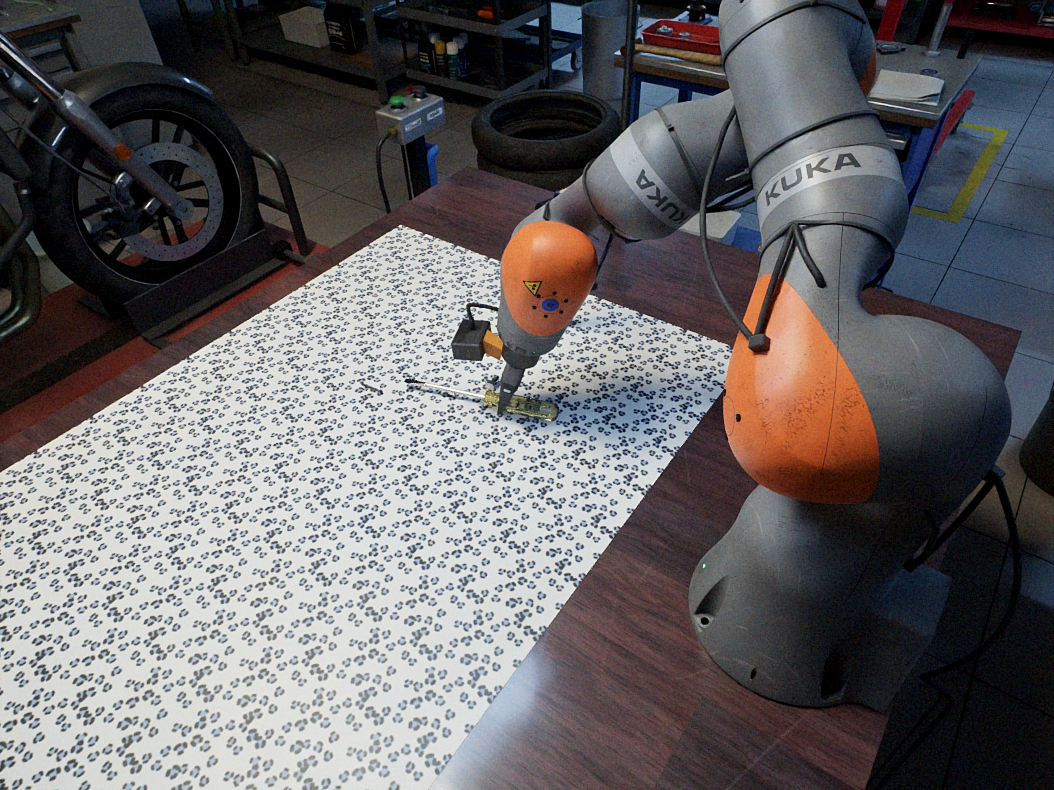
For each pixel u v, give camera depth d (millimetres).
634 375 1234
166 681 857
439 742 796
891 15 3003
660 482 1059
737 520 812
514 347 1026
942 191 3361
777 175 693
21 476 1103
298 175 3675
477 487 1061
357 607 921
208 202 1892
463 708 823
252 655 878
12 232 1471
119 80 1613
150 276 1880
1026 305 2708
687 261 1491
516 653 869
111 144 1583
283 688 846
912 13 4745
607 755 782
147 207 1722
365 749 793
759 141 711
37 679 865
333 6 4392
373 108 4298
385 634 892
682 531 994
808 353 593
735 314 649
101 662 878
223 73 4788
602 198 867
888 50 2128
